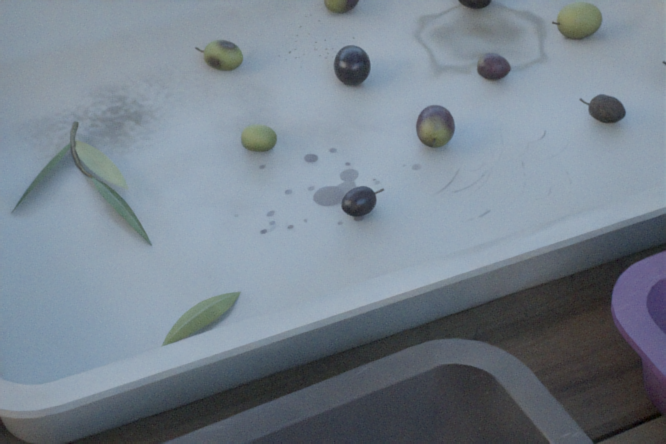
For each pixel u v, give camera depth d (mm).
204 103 847
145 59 877
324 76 865
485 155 813
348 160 810
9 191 791
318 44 888
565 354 712
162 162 809
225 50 858
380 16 909
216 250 758
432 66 872
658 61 876
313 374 703
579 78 864
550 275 738
